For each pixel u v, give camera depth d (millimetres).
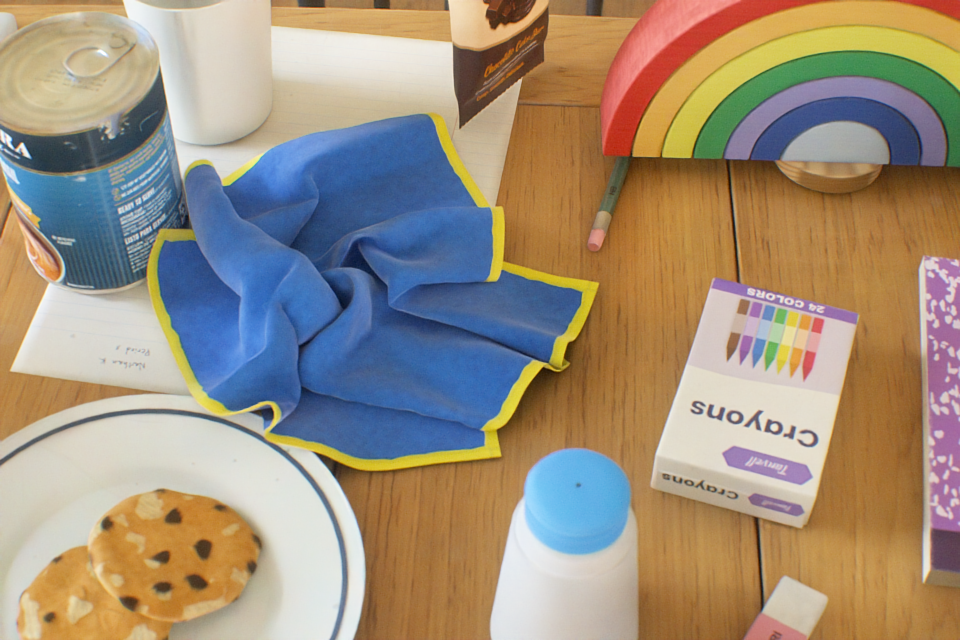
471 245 749
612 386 711
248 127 819
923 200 793
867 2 709
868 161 790
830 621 627
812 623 614
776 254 767
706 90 756
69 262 731
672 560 648
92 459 669
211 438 674
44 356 723
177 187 744
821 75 746
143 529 633
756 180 803
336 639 605
